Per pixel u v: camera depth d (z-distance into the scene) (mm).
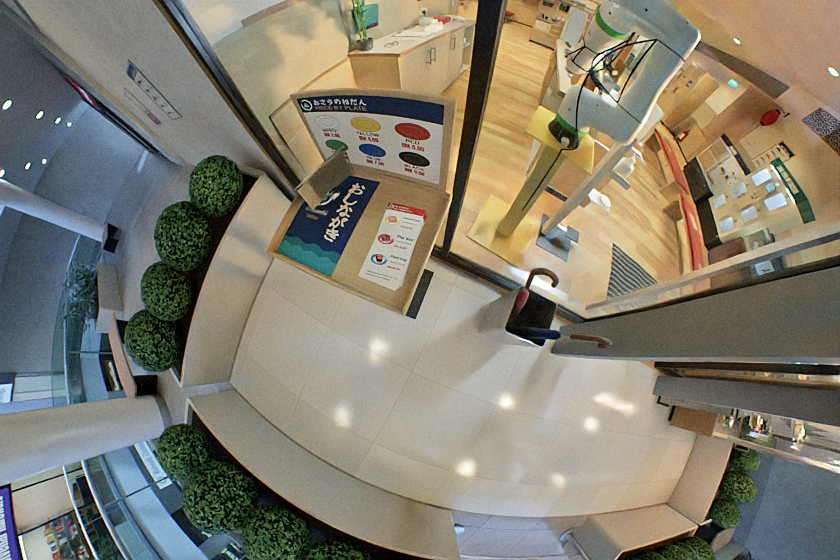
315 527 606
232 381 1312
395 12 925
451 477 1129
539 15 2094
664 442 891
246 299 1396
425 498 1076
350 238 583
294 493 692
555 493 981
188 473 398
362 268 561
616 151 597
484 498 1048
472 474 1127
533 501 985
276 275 1524
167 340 714
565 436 1147
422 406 1287
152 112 630
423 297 1443
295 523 511
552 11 1921
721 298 205
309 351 1386
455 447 1200
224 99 518
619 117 383
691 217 1125
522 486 1052
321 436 1227
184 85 378
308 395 1307
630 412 1108
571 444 1118
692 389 650
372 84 1263
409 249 567
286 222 599
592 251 1498
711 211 1272
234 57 397
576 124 501
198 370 951
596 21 181
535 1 2682
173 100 488
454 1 1256
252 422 1093
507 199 1616
